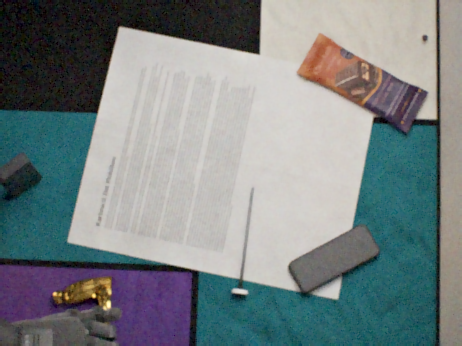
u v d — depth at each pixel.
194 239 1.845
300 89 1.894
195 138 1.876
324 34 1.913
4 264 1.833
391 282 1.836
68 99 1.886
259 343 1.815
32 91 1.888
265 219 1.852
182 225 1.849
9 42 1.904
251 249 1.843
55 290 1.826
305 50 1.908
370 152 1.876
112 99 1.887
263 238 1.847
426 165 1.873
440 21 1.913
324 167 1.870
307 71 1.883
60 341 1.461
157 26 1.912
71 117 1.880
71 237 1.842
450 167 1.789
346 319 1.824
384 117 1.871
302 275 1.817
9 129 1.875
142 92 1.890
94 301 1.824
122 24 1.912
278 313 1.824
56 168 1.864
